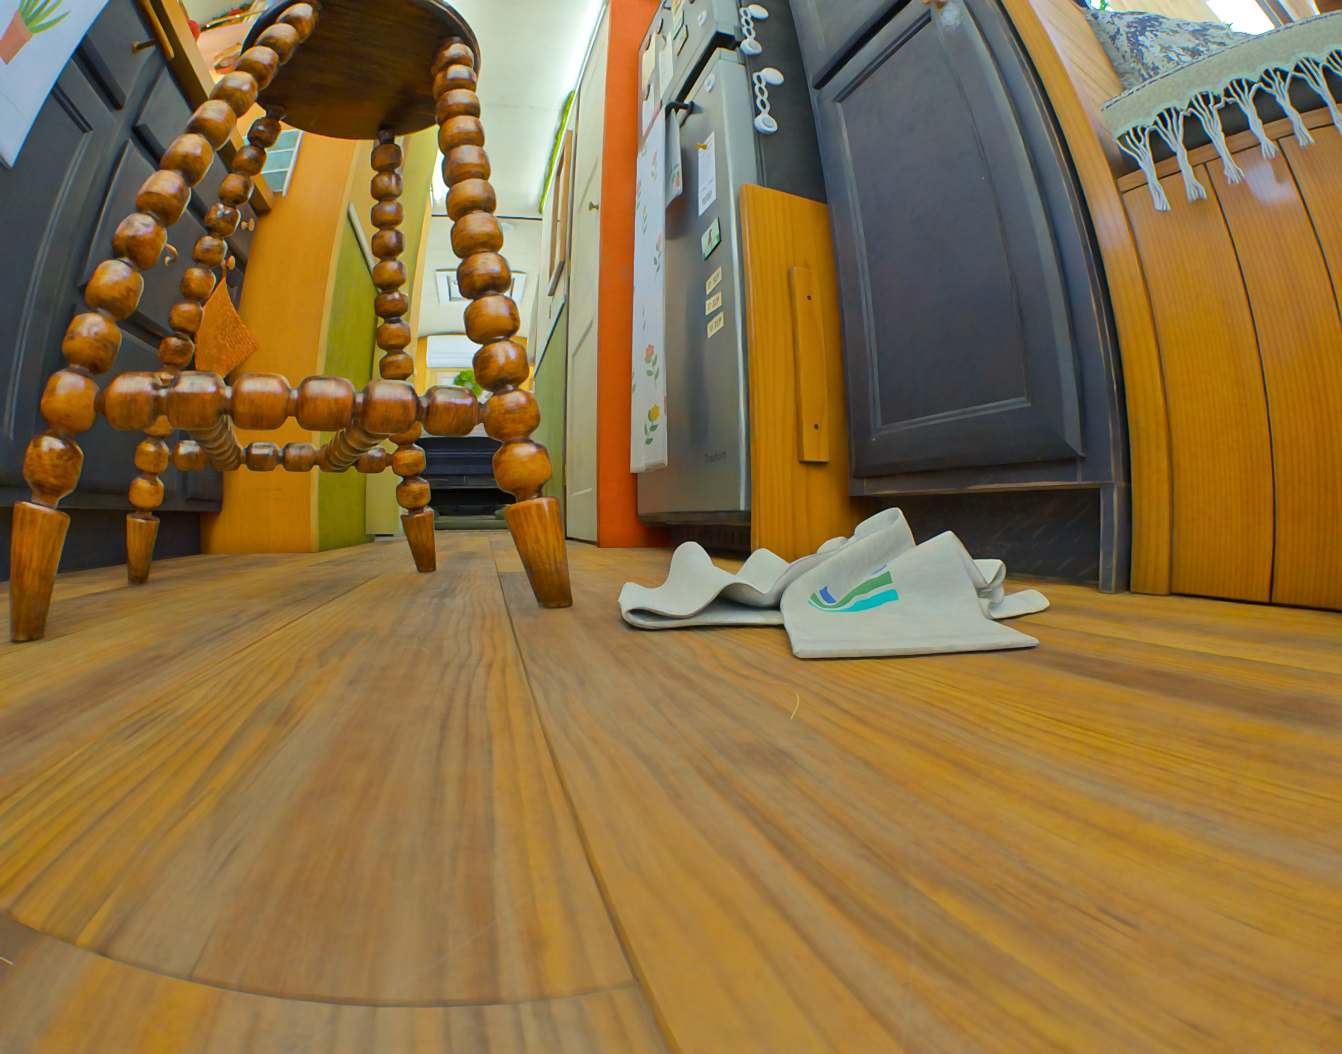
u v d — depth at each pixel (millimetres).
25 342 336
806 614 322
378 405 337
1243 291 242
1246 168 192
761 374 769
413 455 651
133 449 644
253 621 313
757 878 88
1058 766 114
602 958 68
